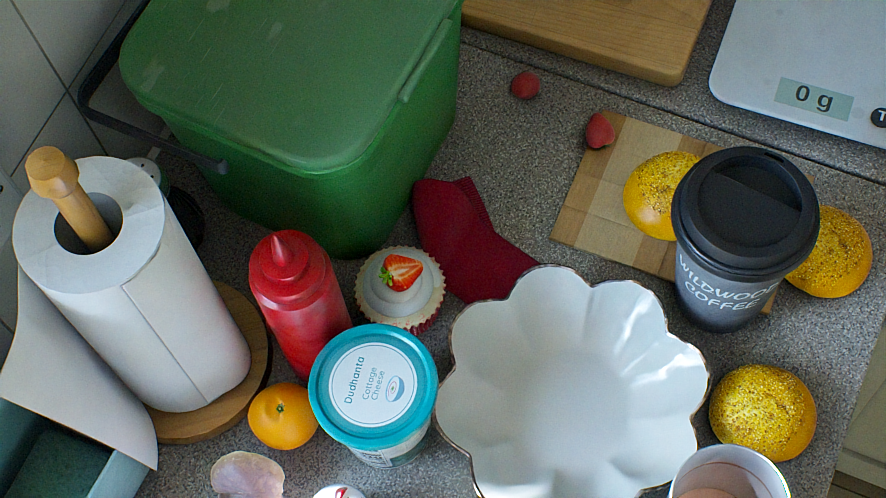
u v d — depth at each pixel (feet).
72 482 2.934
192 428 3.059
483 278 3.220
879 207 3.261
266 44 2.783
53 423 3.134
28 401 2.481
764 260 2.657
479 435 2.957
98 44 3.002
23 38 2.717
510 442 2.986
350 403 2.772
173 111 2.735
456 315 3.010
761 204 2.713
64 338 2.666
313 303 2.689
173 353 2.760
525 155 3.383
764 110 3.336
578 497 2.902
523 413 3.031
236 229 3.336
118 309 2.495
